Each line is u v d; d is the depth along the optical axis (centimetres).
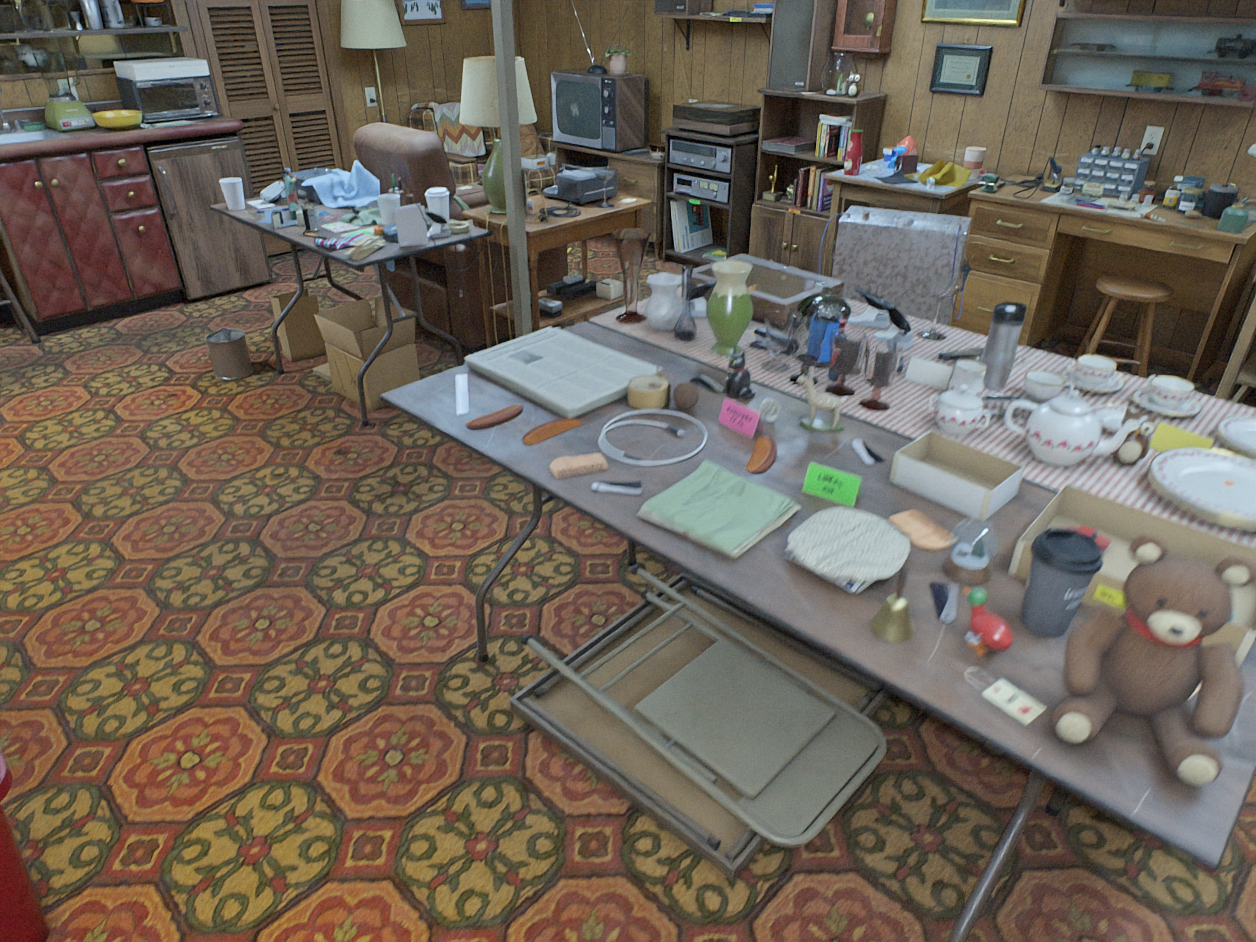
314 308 398.6
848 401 199.8
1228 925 165.6
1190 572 102.1
